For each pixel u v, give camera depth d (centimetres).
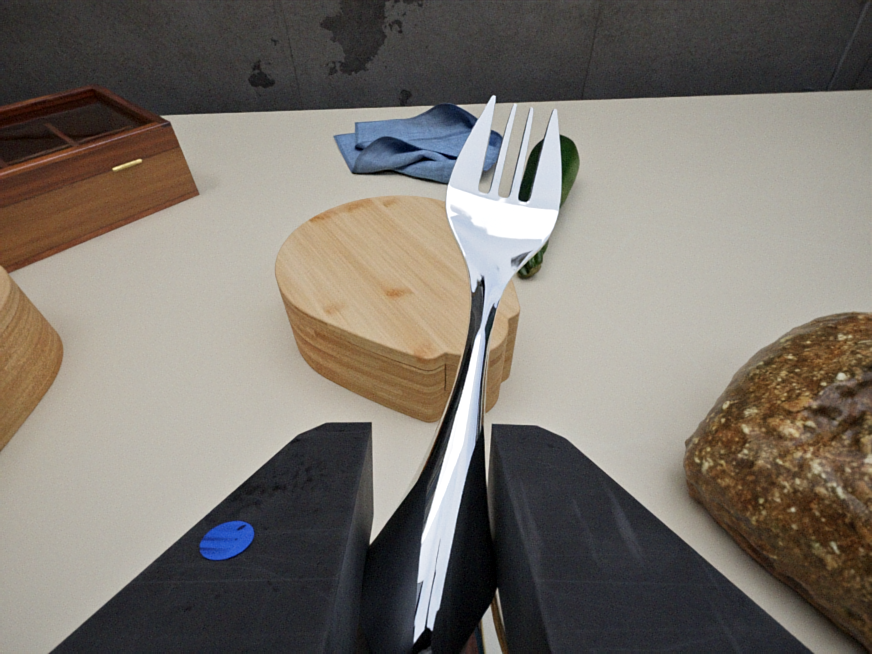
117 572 21.9
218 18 64.2
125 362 31.6
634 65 71.3
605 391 29.0
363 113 64.1
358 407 28.5
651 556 6.7
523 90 73.0
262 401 29.0
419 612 8.0
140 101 71.1
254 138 58.6
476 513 9.0
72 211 40.5
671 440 26.4
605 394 28.9
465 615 8.2
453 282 27.9
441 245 30.7
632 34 68.4
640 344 31.9
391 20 65.5
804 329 24.2
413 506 9.1
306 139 58.1
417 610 8.0
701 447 21.9
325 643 5.4
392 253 30.2
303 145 56.8
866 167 49.8
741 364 30.4
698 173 49.6
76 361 31.7
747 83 74.1
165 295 36.6
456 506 8.8
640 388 29.1
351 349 26.1
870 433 17.9
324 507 7.5
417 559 8.4
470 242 12.6
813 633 19.7
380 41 67.2
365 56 68.5
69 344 32.9
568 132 58.1
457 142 52.8
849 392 19.5
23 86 68.8
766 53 71.2
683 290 35.9
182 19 64.0
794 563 18.9
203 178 51.0
